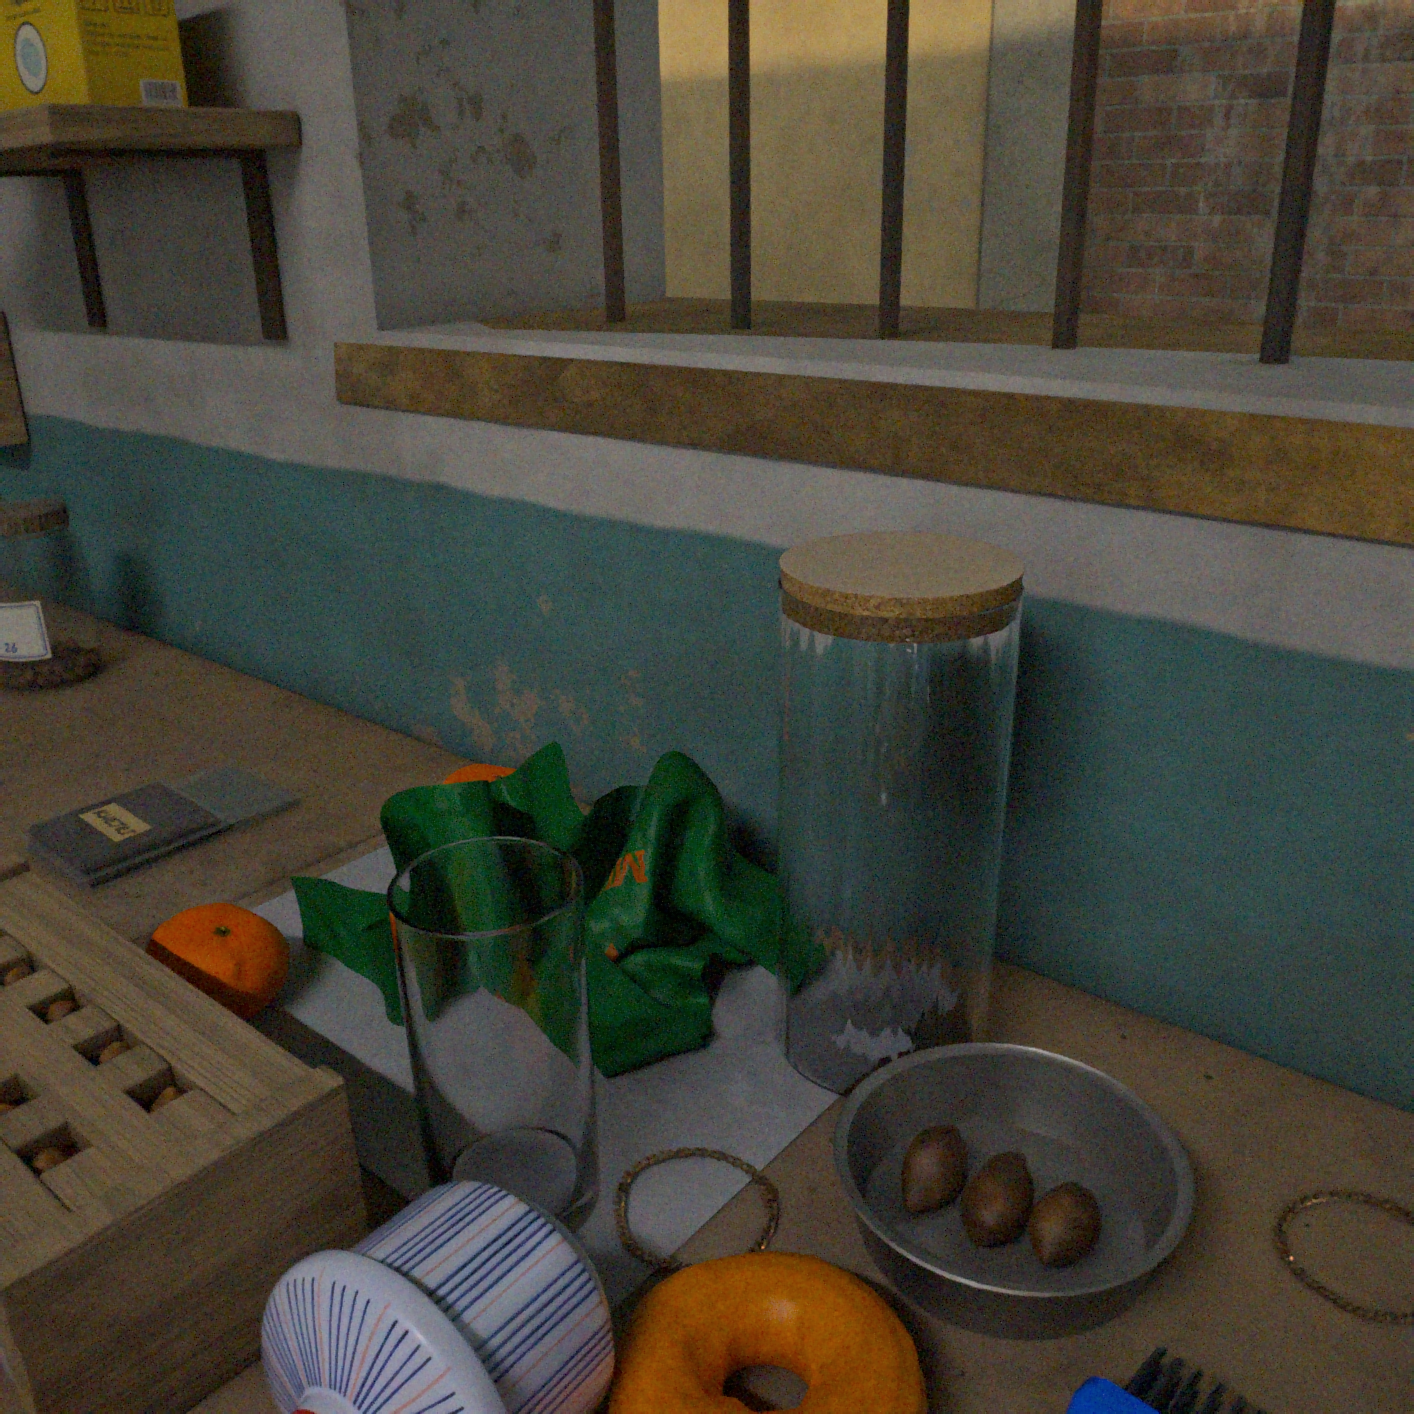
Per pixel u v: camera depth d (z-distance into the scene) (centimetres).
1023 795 61.7
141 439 108.3
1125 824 58.6
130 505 113.4
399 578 89.8
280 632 102.8
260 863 76.2
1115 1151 49.9
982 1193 46.2
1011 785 62.0
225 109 77.2
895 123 67.1
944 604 45.8
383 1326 33.0
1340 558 48.8
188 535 108.0
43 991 49.0
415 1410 32.5
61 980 49.7
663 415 68.7
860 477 62.1
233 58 84.0
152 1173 38.7
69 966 50.6
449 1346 32.7
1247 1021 57.5
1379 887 51.7
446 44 81.8
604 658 78.3
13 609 101.6
